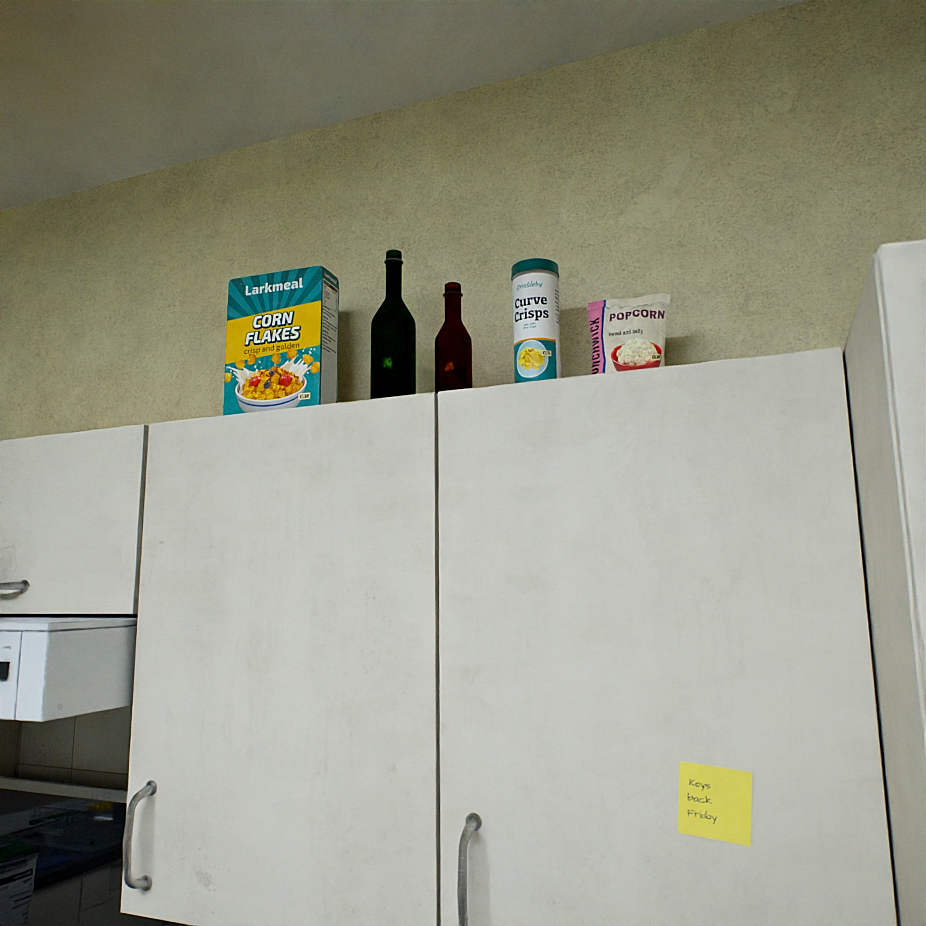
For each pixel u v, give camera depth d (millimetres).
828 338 1175
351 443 1082
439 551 1008
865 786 795
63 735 1594
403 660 1004
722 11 1287
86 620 1100
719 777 845
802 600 842
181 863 1080
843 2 1243
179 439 1197
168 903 1078
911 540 571
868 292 670
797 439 869
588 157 1366
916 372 586
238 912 1036
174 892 1077
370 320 1481
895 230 1163
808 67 1248
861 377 755
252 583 1107
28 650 1046
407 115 1522
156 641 1154
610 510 934
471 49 1371
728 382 906
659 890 851
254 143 1652
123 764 1527
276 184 1617
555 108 1404
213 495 1156
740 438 892
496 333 1380
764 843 821
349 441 1084
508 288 1384
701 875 838
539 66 1418
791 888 805
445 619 991
